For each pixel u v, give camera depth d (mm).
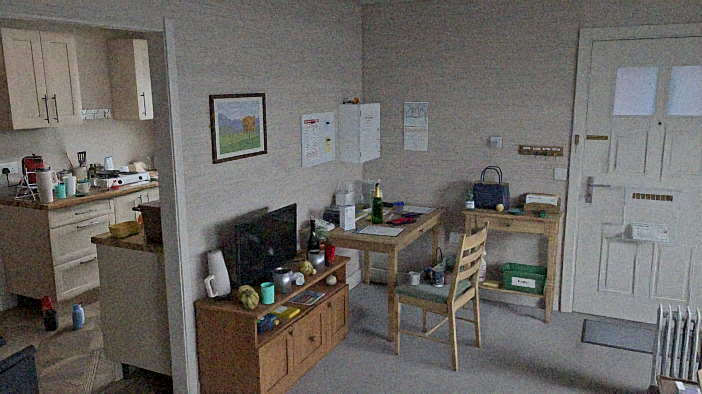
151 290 3205
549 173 4338
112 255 3293
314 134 4185
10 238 4463
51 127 4835
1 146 4469
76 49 4991
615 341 3950
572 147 4220
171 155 2905
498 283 4487
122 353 3407
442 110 4613
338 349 3864
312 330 3527
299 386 3402
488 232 4629
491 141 4464
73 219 4421
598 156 4171
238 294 3068
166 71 2824
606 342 3935
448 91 4564
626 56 3979
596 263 4311
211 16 3091
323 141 4320
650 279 4169
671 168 3977
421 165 4777
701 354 3002
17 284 4530
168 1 2803
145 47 5266
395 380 3461
